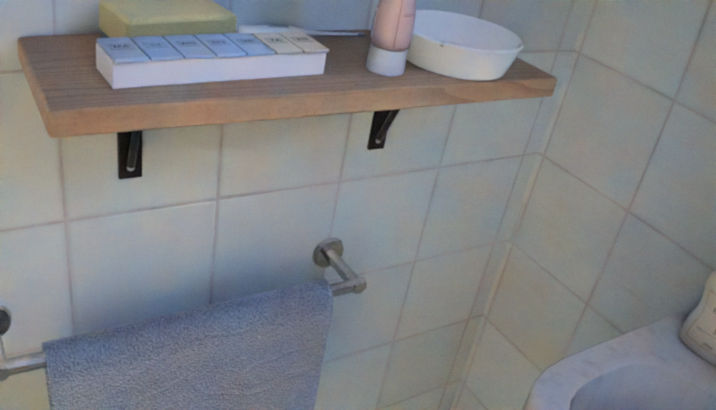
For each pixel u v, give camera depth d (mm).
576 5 815
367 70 565
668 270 787
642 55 773
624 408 699
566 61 861
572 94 870
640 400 694
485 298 1067
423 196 858
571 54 859
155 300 721
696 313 693
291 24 629
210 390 710
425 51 576
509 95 613
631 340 700
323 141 724
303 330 736
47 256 625
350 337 937
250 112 480
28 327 655
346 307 897
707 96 710
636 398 694
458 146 841
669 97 751
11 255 605
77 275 653
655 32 752
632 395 692
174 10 503
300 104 498
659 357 682
